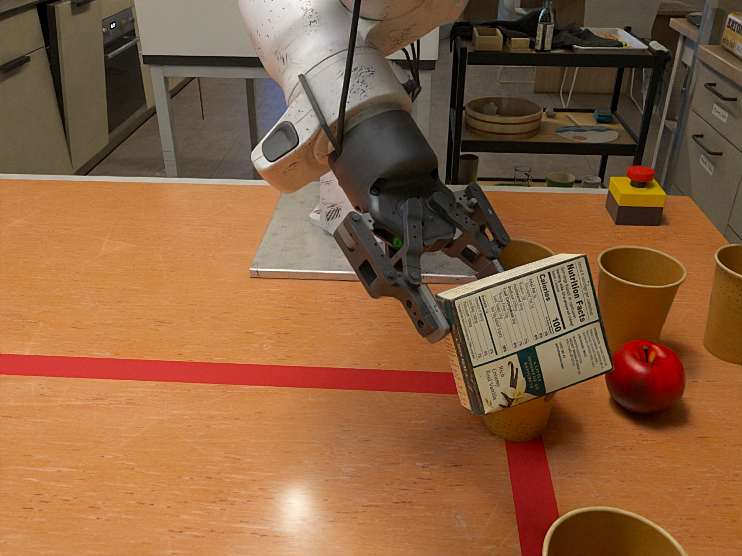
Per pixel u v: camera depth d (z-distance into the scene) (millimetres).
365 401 716
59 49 3055
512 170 3684
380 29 541
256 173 3440
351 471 632
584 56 2395
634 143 2593
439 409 705
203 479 623
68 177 1252
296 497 605
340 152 517
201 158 3834
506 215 1108
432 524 580
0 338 812
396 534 572
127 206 1136
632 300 714
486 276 532
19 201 1153
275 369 762
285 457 647
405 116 522
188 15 1966
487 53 2412
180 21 1976
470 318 468
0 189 1197
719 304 754
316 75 518
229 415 697
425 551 557
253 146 3370
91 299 887
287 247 982
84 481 621
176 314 857
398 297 487
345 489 613
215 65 2039
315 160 558
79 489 613
